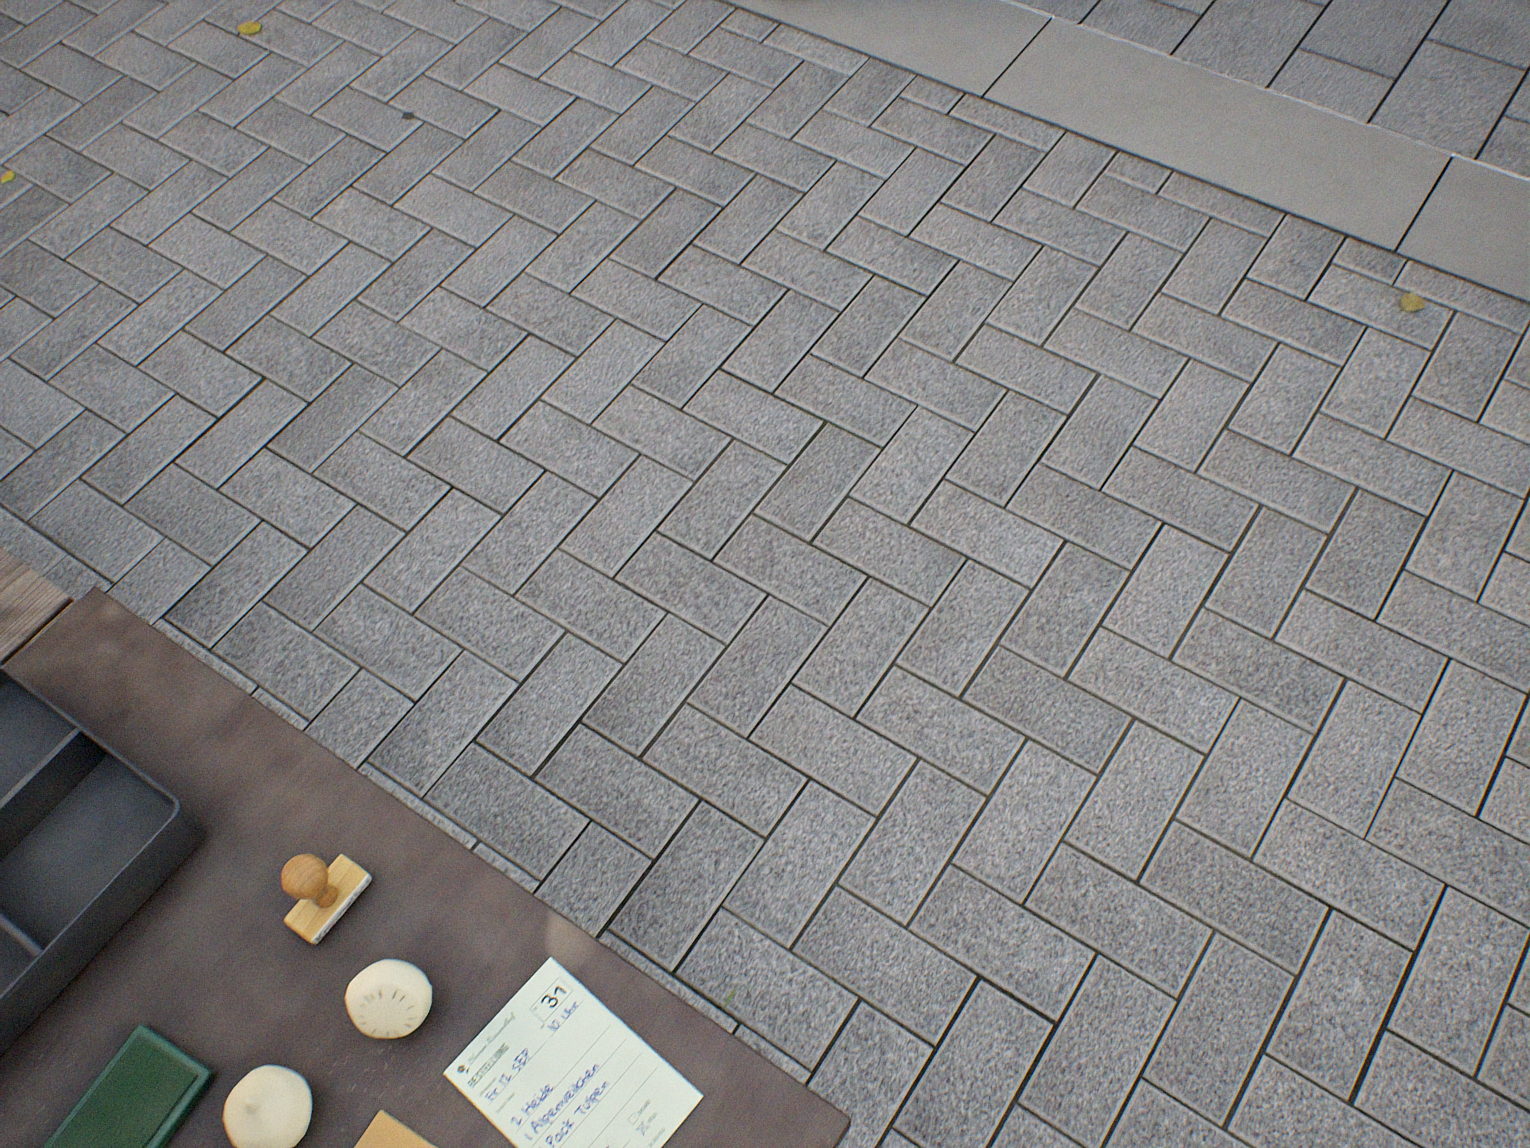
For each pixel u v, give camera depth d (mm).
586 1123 876
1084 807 1774
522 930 950
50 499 2158
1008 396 2156
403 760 1864
